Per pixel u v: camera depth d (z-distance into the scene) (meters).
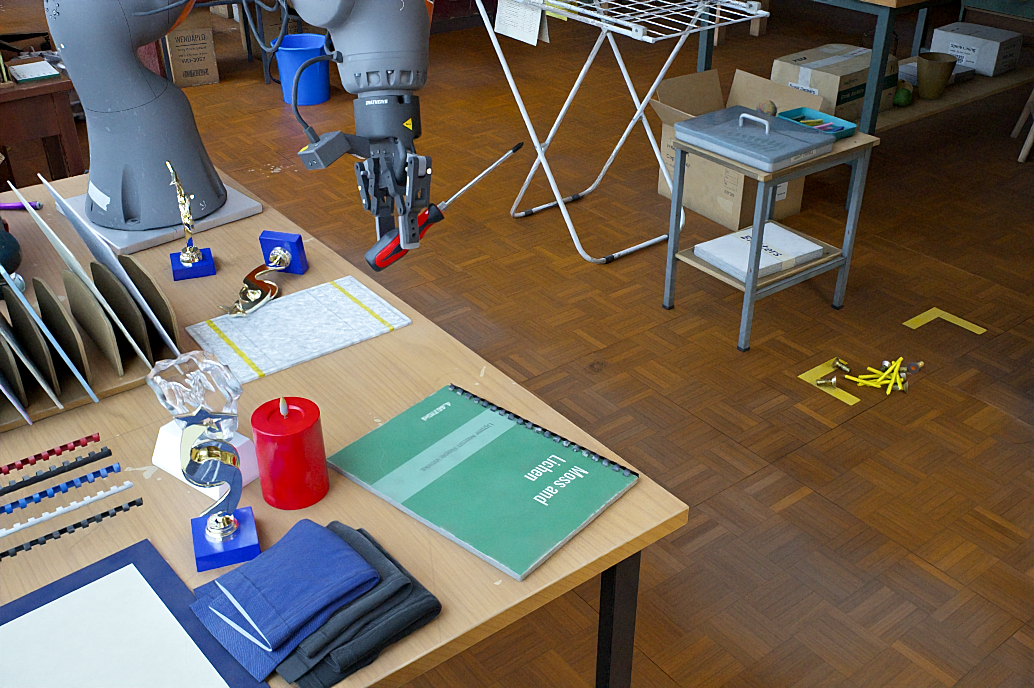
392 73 1.112
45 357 1.254
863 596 1.983
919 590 1.997
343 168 3.972
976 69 4.297
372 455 1.182
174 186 1.706
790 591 1.996
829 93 3.649
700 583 2.016
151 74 1.656
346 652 0.915
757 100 3.619
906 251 3.316
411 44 1.112
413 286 3.114
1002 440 2.422
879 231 3.451
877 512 2.199
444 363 1.370
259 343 1.409
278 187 3.806
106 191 1.697
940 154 4.088
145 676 0.909
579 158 4.057
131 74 1.612
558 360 2.741
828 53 3.869
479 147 4.170
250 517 1.071
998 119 4.464
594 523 1.090
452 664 1.842
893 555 2.083
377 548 1.035
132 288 1.261
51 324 1.391
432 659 0.946
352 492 1.136
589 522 1.089
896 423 2.484
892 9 3.209
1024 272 3.183
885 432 2.452
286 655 0.914
